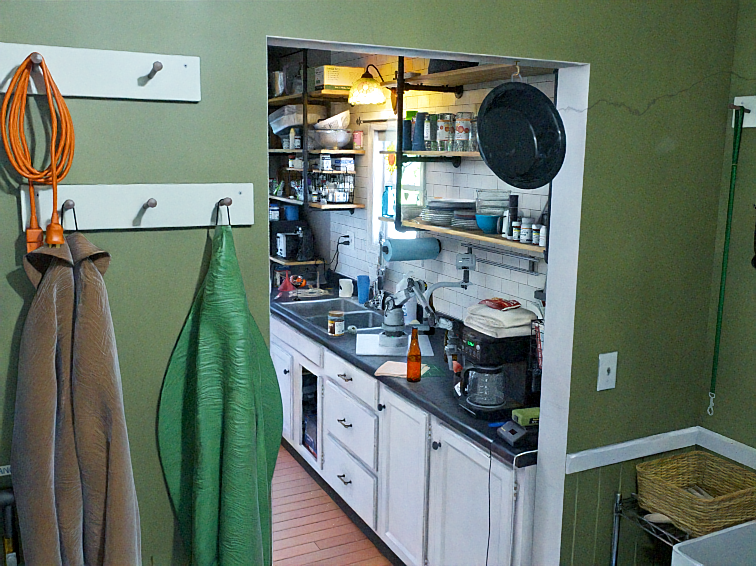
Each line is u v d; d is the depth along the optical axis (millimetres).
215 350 1552
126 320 1556
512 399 2688
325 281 5276
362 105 4548
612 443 2272
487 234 3021
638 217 2169
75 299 1448
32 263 1405
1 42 1359
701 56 2178
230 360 1530
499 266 3332
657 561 2457
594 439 2234
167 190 1532
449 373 3127
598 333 2171
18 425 1425
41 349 1396
